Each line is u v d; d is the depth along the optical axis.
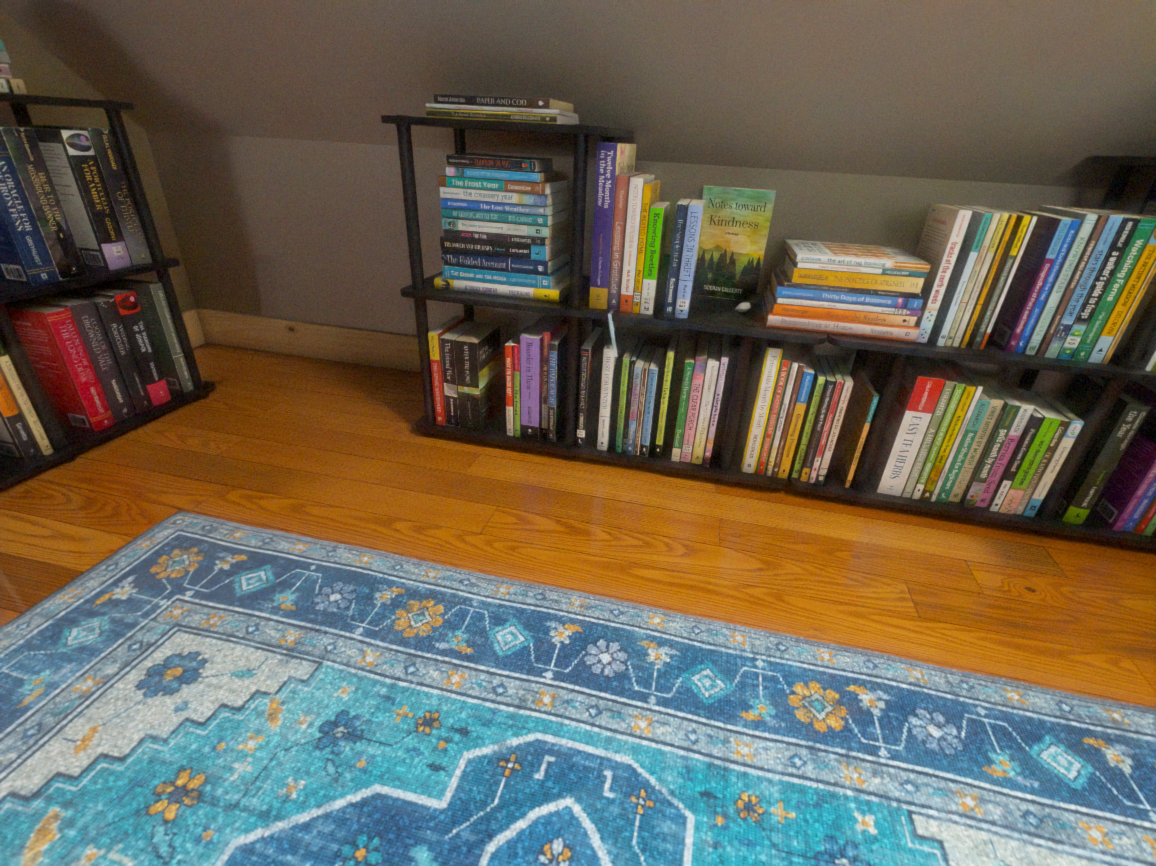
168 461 1.079
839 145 1.045
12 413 0.965
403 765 0.578
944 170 1.057
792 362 0.975
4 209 0.910
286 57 1.085
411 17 0.946
